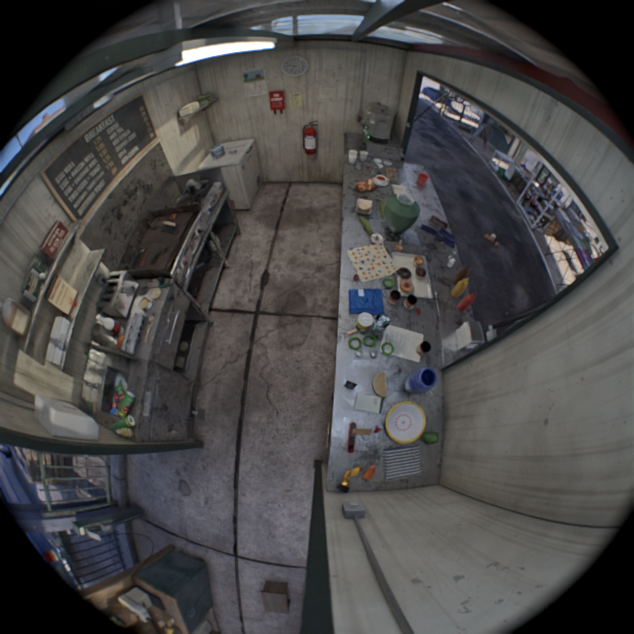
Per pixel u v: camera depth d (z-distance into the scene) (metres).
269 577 1.284
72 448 0.486
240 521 1.569
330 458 1.066
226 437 1.904
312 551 0.400
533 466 0.418
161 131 1.389
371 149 2.011
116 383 1.304
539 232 3.186
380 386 1.183
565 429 0.340
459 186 3.447
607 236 0.201
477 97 0.570
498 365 0.750
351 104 1.956
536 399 0.502
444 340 1.310
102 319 1.105
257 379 2.127
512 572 0.127
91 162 0.772
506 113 0.443
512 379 0.649
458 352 1.280
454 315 1.374
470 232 2.935
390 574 0.278
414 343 1.303
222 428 1.935
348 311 1.376
